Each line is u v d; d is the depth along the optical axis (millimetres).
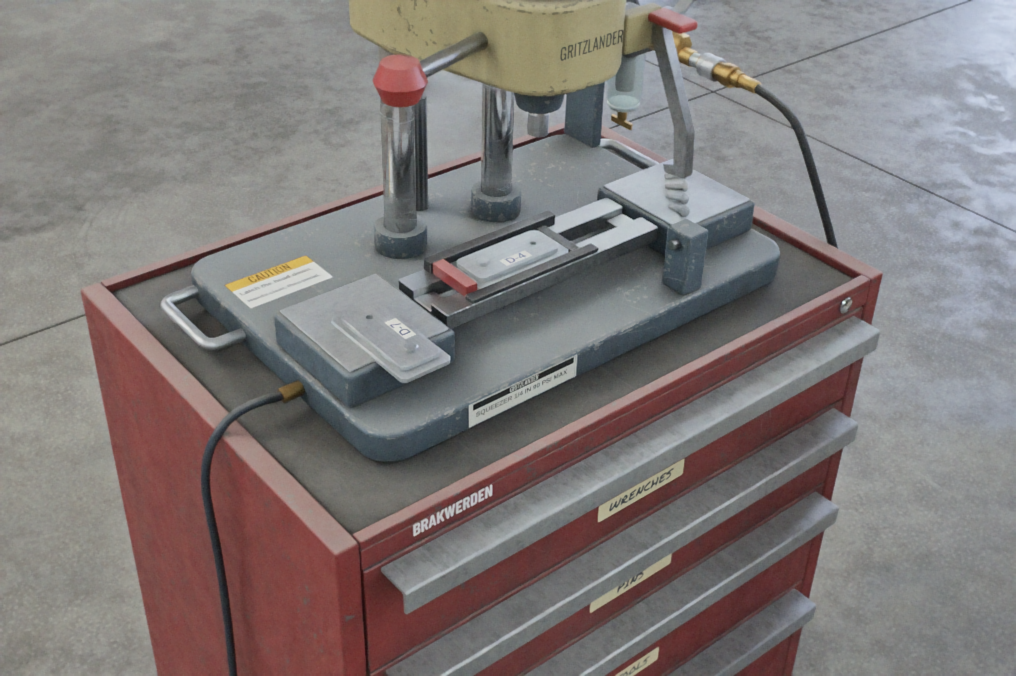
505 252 1173
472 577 1079
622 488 1101
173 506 1245
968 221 3095
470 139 3393
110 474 2269
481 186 1305
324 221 1298
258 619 1156
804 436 1326
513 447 1069
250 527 1083
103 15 4050
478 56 1038
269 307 1168
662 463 1125
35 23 3982
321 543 964
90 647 1946
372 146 3346
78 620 1989
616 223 1257
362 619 1009
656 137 3430
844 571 2117
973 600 2070
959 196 3198
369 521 992
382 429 1028
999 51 3985
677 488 1232
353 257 1243
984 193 3214
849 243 2995
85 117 3446
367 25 1108
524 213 1322
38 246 2896
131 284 1260
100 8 4098
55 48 3825
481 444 1071
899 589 2086
